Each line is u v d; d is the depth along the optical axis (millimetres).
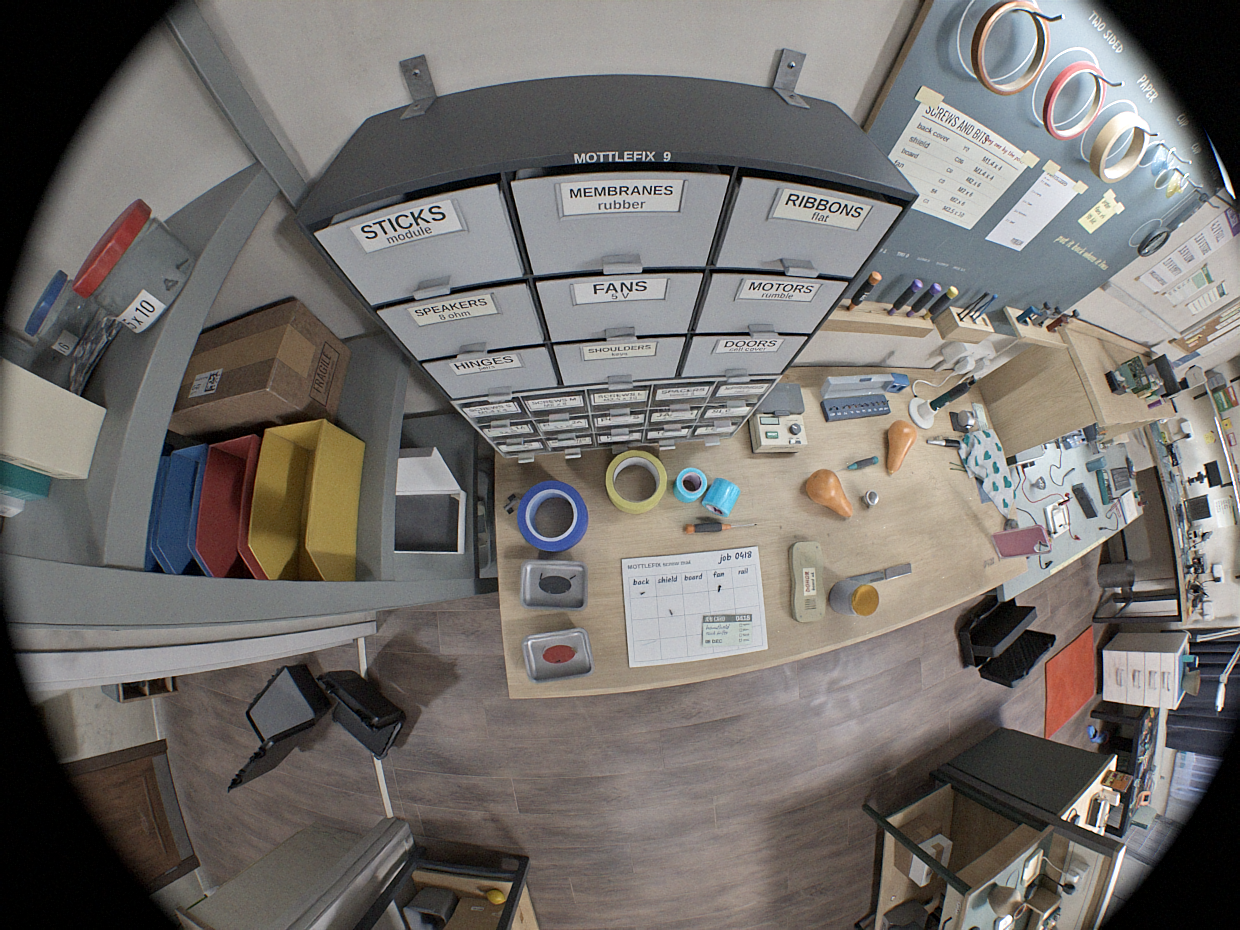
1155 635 980
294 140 177
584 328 321
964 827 895
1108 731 1138
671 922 952
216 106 106
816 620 579
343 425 405
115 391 94
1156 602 1098
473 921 716
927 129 218
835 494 604
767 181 184
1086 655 1350
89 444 78
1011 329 563
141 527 96
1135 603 1289
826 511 655
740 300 299
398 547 639
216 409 287
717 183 186
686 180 182
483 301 264
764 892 1013
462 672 1296
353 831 971
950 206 305
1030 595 1489
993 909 360
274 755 809
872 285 430
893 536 647
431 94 188
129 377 98
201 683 1055
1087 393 476
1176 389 434
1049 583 1514
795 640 583
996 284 432
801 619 578
